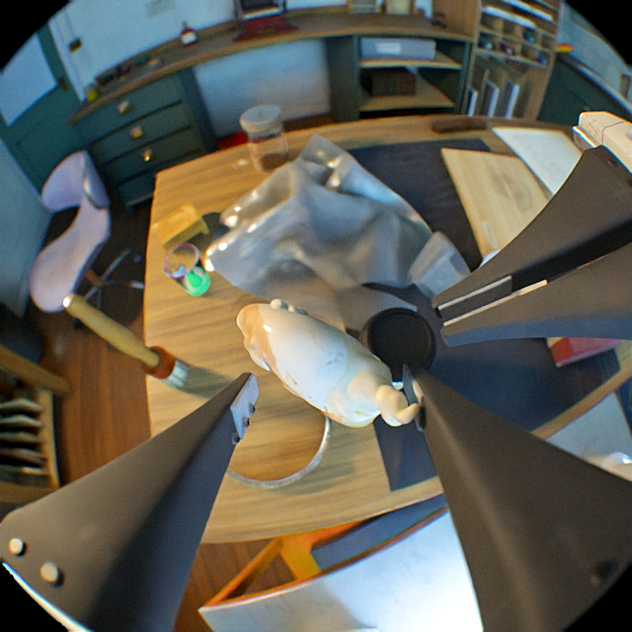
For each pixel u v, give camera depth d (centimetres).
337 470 31.0
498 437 5.6
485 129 54.9
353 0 116.0
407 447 31.3
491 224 41.3
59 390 116.6
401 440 31.7
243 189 49.5
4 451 79.7
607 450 35.7
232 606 32.1
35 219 171.1
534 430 30.1
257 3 97.3
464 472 5.0
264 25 99.5
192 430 7.1
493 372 33.8
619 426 37.0
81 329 141.3
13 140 115.5
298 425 33.4
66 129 139.9
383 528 76.2
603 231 6.8
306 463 31.5
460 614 28.2
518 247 8.4
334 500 29.6
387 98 158.7
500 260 8.7
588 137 8.2
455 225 43.1
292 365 9.0
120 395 124.4
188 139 143.0
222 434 7.6
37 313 150.2
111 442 115.0
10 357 85.9
